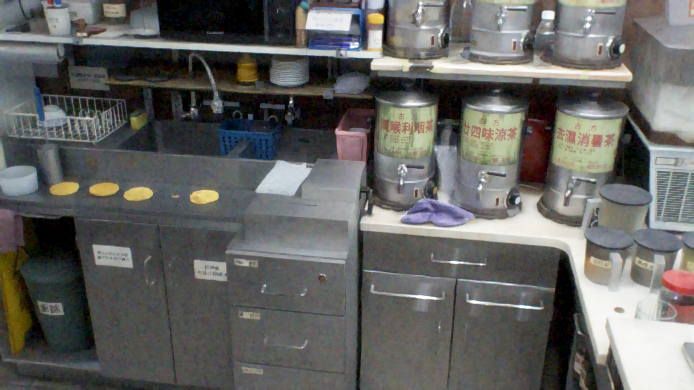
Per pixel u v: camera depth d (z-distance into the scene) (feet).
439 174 7.349
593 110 6.289
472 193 6.799
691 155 6.176
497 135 6.476
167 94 8.624
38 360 8.338
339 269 6.173
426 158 6.837
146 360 7.914
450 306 7.060
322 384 6.746
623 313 5.323
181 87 7.484
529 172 7.608
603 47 6.372
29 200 7.276
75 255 8.283
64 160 7.799
